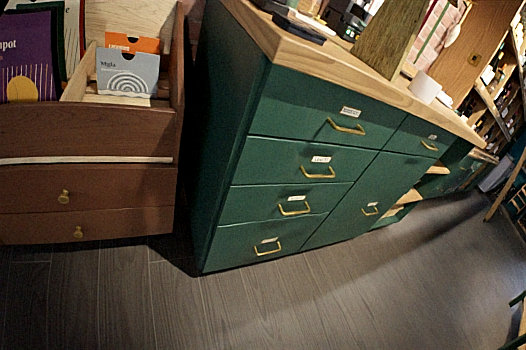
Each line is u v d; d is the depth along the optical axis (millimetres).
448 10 1055
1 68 280
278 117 427
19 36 269
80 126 435
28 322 511
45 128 395
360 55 510
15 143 371
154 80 630
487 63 1045
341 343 948
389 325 1105
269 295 978
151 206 687
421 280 1448
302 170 563
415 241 1737
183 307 807
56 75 406
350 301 1119
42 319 550
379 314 1130
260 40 345
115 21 613
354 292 1167
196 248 845
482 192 4118
